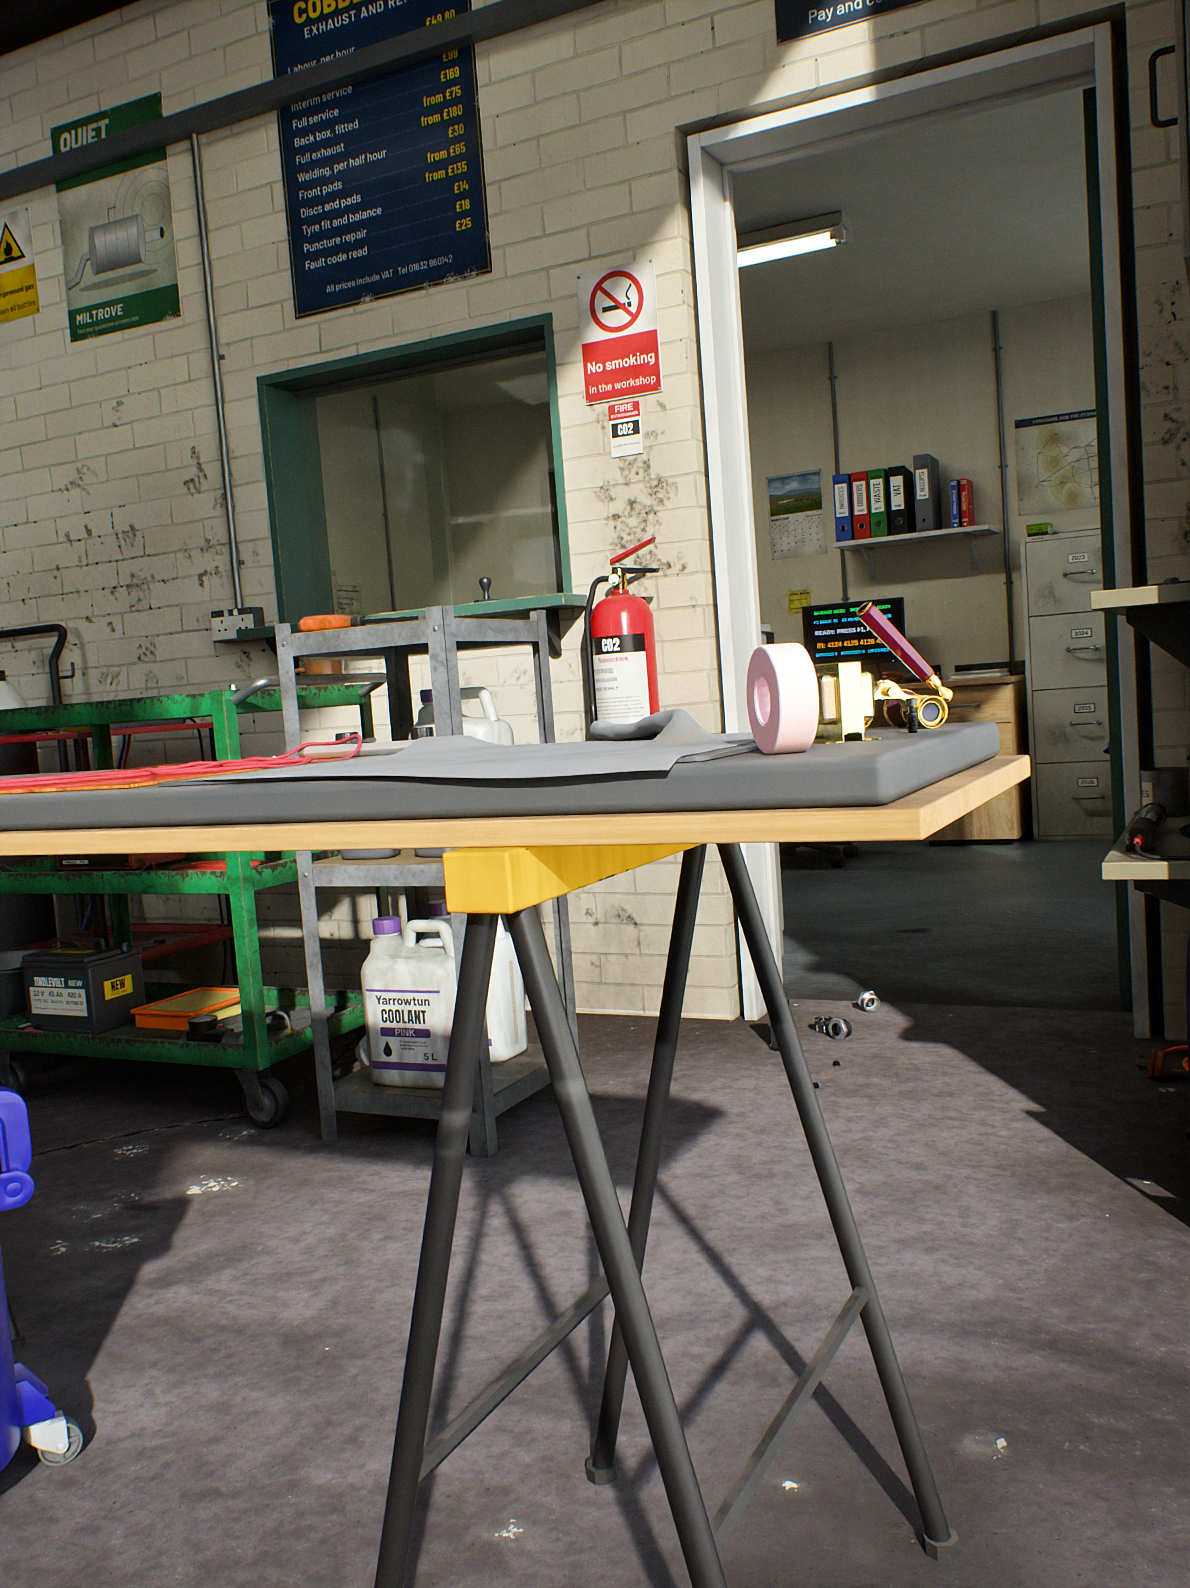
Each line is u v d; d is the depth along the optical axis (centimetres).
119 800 102.2
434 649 227.3
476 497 767.1
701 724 312.2
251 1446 146.9
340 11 333.6
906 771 79.7
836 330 648.3
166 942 364.2
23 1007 309.9
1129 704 270.7
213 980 387.9
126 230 371.6
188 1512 135.5
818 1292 173.5
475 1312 175.1
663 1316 170.1
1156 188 258.4
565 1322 117.6
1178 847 203.3
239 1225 211.2
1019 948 371.7
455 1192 91.3
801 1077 120.2
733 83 292.5
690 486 307.0
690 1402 149.2
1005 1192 201.6
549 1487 135.2
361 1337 170.5
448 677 226.8
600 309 311.6
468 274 325.8
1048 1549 120.1
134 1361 168.6
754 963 120.7
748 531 316.0
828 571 681.4
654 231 304.1
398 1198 217.7
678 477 308.0
